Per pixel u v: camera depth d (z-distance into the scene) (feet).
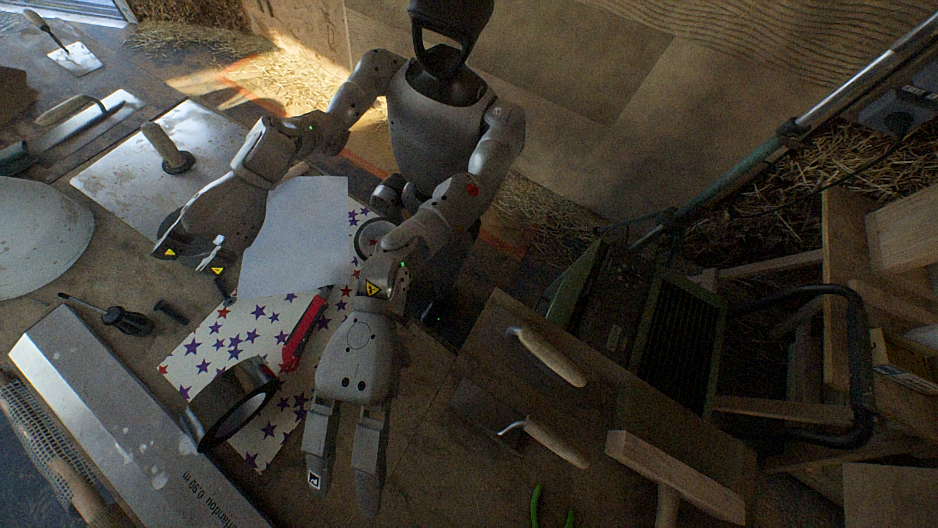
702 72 3.563
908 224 2.881
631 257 3.487
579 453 1.721
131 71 3.650
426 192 2.950
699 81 3.631
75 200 2.570
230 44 8.166
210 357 2.046
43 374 1.932
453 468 1.822
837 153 3.421
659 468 1.718
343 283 2.300
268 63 7.848
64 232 2.251
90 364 1.950
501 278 5.300
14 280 2.105
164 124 3.035
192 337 2.101
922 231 2.756
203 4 7.907
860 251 3.075
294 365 1.994
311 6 6.367
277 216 2.595
